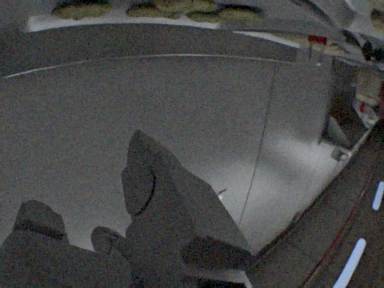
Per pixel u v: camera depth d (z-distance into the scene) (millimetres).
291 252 2086
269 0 212
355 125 1836
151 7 284
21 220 83
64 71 385
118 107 491
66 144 463
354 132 1629
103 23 342
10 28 269
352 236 2133
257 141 904
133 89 489
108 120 494
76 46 352
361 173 3406
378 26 94
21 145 405
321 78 1037
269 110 844
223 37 517
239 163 900
